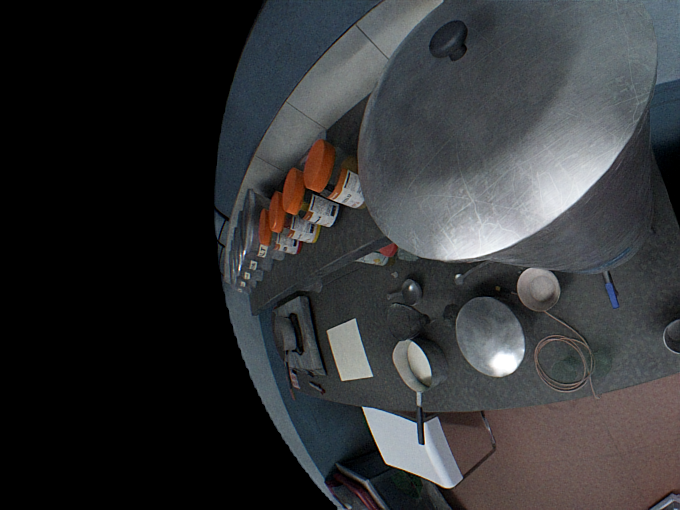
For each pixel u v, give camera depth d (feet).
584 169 0.538
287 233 0.637
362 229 0.837
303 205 0.721
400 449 2.460
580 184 0.536
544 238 0.651
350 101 0.940
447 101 0.515
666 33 1.582
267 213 0.536
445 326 2.215
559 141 0.523
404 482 2.986
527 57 0.538
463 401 2.047
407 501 2.643
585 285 2.335
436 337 2.185
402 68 0.553
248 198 0.448
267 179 0.755
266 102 0.455
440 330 2.203
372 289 2.254
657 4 1.346
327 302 2.162
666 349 2.222
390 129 0.512
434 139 0.501
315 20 0.453
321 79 0.697
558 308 2.289
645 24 0.622
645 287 2.335
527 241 0.541
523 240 0.524
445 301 2.270
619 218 0.961
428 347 1.995
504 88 0.522
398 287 2.277
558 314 2.278
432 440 2.628
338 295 2.201
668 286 2.337
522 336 2.011
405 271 2.319
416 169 0.491
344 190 0.697
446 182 0.488
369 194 0.523
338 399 1.817
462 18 0.577
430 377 1.988
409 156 0.496
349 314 2.159
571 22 0.565
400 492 2.689
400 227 0.503
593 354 2.197
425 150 0.497
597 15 0.580
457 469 2.746
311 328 1.924
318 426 1.703
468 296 2.290
